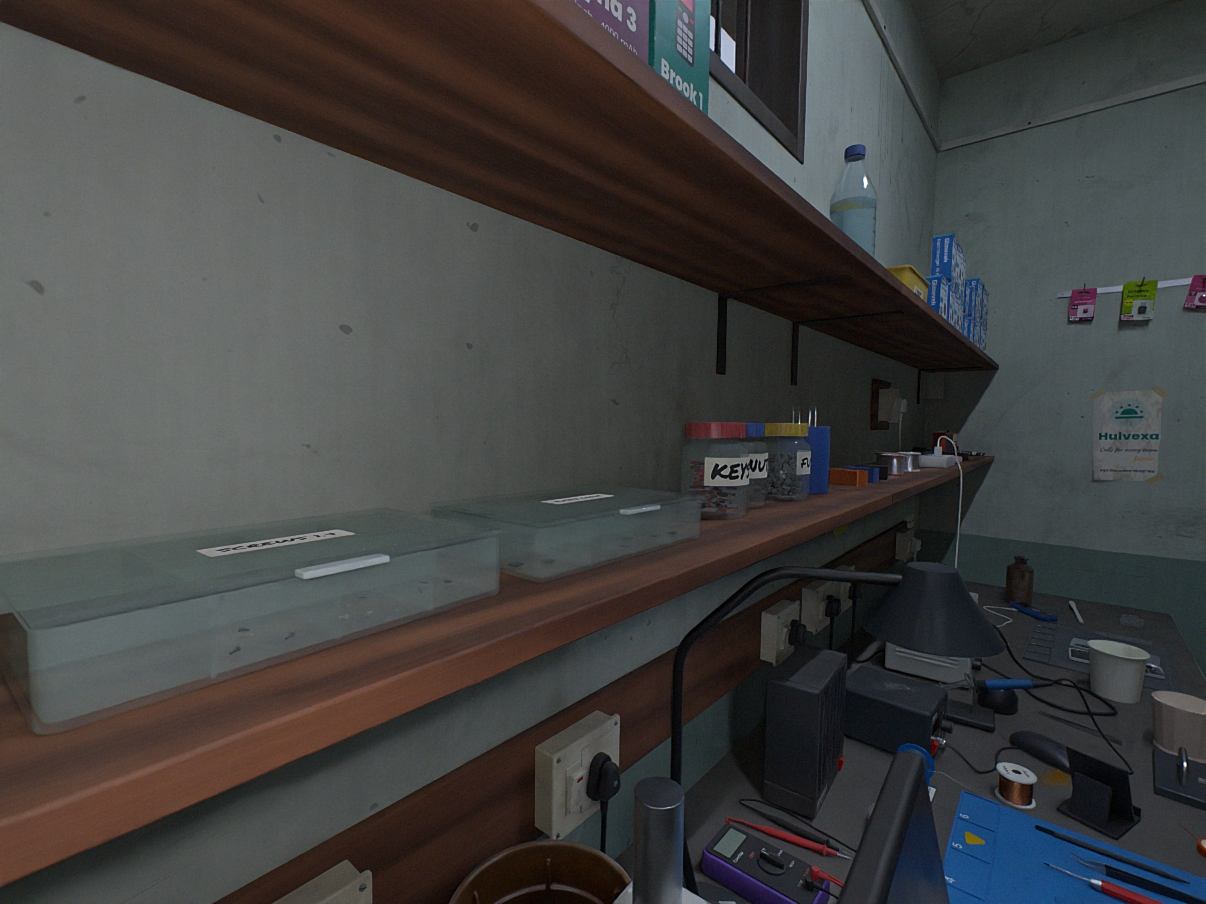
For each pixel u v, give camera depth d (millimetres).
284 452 398
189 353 353
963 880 693
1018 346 1924
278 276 390
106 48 302
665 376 764
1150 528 1730
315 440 414
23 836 147
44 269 302
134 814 164
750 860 686
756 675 1042
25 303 297
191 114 348
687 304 798
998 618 1648
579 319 627
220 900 376
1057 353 1858
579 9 290
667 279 756
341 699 211
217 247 361
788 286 790
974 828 782
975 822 794
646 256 669
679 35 411
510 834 564
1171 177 1673
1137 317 1706
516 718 582
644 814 344
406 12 272
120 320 327
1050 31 1779
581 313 629
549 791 573
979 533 2015
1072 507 1847
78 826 155
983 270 1979
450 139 395
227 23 282
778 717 815
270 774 401
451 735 520
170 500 349
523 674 587
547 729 598
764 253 651
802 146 1081
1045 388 1881
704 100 443
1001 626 1582
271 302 387
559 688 630
